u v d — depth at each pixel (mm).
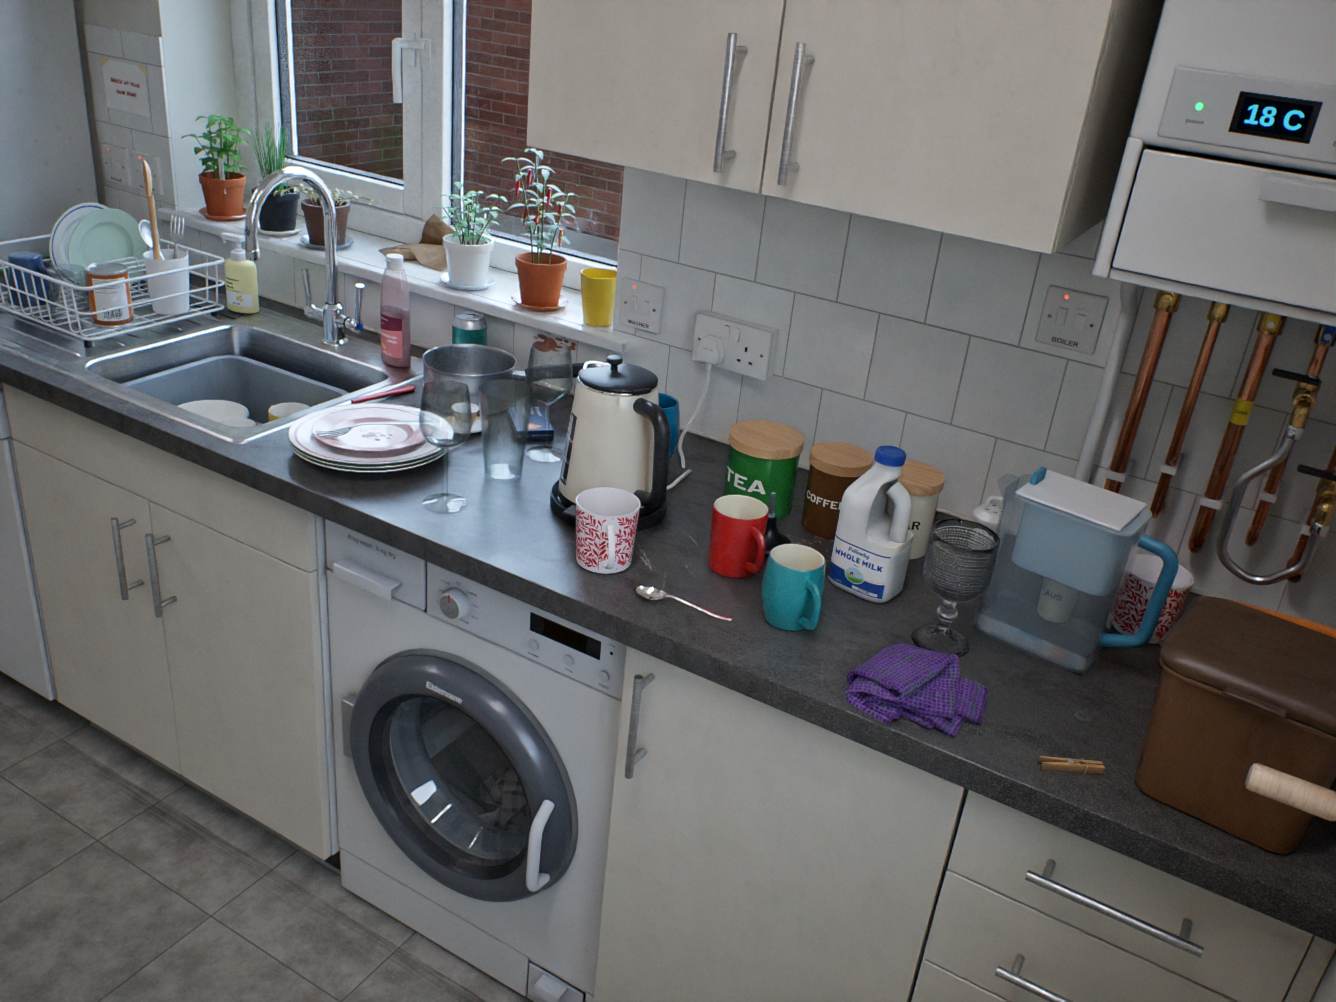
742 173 1480
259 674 2006
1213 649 1171
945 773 1290
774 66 1410
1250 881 1146
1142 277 1307
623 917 1723
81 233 2265
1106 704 1397
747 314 1914
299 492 1715
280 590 1889
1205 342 1500
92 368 2075
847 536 1551
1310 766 1118
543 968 2005
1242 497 1467
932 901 1410
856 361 1841
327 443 1768
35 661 2404
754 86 1432
